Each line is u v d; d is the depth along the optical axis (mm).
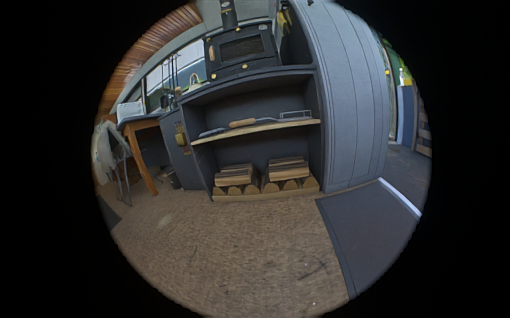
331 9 165
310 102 489
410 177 315
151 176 1214
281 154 710
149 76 953
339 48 270
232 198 603
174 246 312
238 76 385
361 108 357
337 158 449
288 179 551
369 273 106
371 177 471
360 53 254
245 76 379
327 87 349
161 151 1366
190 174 724
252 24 369
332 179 489
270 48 429
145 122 679
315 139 530
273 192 575
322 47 284
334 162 457
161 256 241
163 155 1388
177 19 378
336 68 312
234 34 406
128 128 498
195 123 551
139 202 621
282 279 203
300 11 209
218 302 126
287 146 689
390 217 227
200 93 413
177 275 185
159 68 919
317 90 383
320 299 108
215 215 515
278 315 89
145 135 1260
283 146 691
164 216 495
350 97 349
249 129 464
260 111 626
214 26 701
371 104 341
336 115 385
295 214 452
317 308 84
